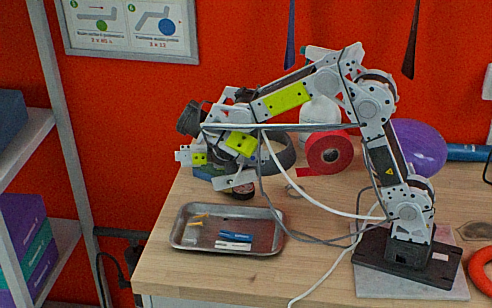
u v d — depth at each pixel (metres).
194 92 1.711
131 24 1.603
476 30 1.501
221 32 1.590
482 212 1.474
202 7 1.555
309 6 1.517
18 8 1.623
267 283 1.291
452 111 1.644
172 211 1.460
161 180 1.923
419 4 1.400
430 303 1.256
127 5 1.571
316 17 1.532
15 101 1.653
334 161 1.551
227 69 1.654
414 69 1.480
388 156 1.153
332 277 1.307
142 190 1.959
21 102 1.678
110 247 2.140
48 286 1.834
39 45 1.624
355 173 1.583
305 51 1.495
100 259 2.134
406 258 1.302
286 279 1.301
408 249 1.270
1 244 1.511
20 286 1.608
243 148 1.227
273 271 1.318
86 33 1.635
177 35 1.605
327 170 1.566
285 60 1.515
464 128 1.671
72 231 2.000
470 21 1.489
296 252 1.362
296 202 1.492
